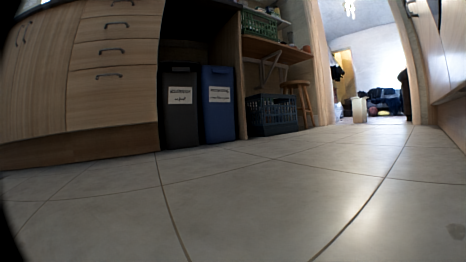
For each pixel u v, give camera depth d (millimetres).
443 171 202
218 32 1202
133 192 247
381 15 3202
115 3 461
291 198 235
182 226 164
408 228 114
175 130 787
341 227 149
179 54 1240
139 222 156
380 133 788
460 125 275
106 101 523
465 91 167
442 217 102
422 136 550
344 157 426
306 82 1536
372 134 785
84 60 418
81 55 400
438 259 59
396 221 132
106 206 174
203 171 399
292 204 216
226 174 370
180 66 778
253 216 192
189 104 832
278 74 1960
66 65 347
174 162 504
